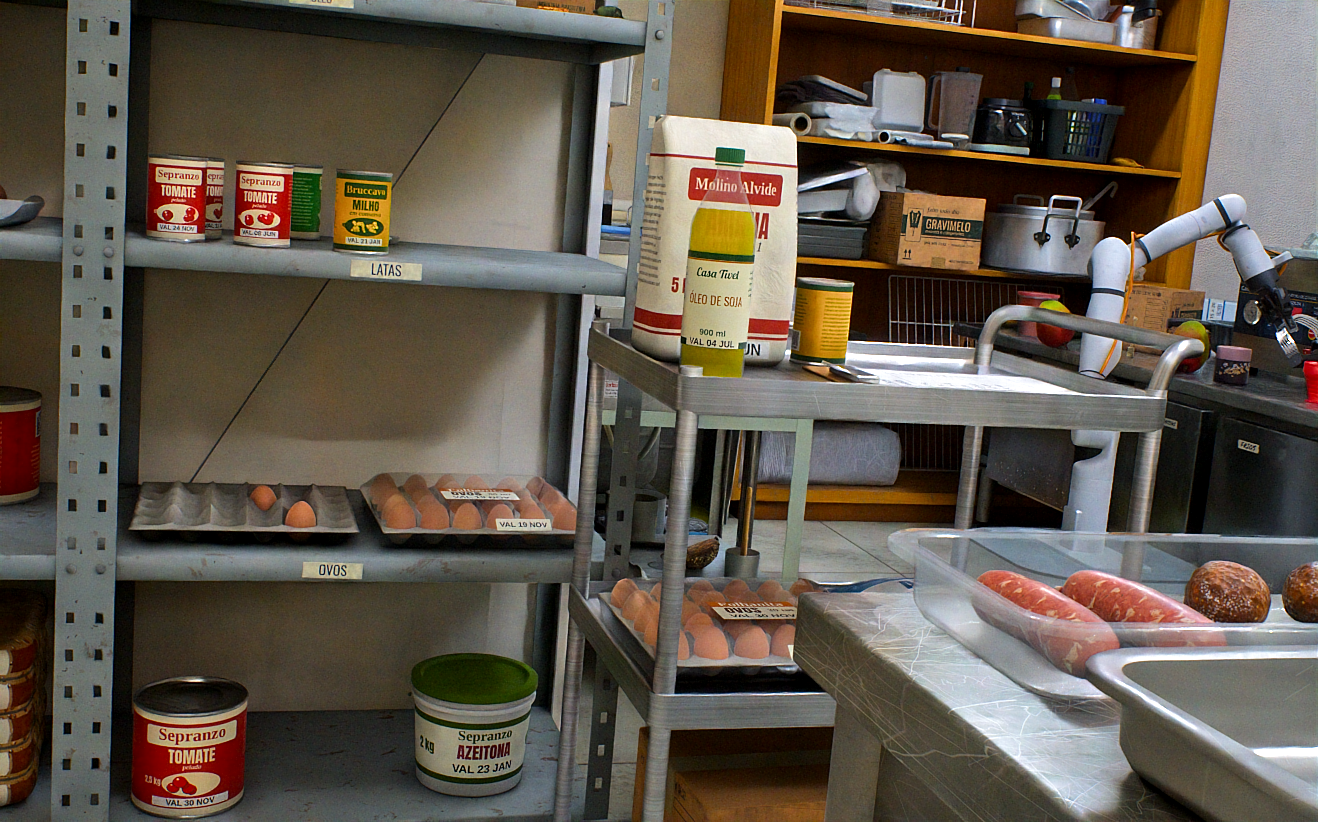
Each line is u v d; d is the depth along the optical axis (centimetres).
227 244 194.5
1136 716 55.1
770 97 459.5
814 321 190.4
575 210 244.3
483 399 247.7
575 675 201.2
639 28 198.2
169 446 235.4
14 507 212.2
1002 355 207.5
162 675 241.3
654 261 182.1
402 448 245.5
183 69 226.4
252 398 237.6
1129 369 385.3
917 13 516.2
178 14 221.8
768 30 459.9
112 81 181.6
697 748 190.8
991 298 517.8
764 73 462.0
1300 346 369.7
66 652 236.6
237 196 194.5
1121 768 57.0
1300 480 315.5
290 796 213.1
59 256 183.7
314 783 218.1
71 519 189.1
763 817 175.3
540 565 207.5
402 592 249.7
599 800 215.6
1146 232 521.3
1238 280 487.3
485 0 196.0
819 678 75.2
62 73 222.0
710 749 190.8
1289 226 464.6
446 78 237.1
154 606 239.1
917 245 473.0
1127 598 71.9
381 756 230.1
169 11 221.4
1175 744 52.9
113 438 188.8
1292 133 464.9
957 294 538.9
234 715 205.3
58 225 204.2
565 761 203.1
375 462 244.7
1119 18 507.9
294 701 247.9
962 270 487.5
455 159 239.7
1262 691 59.7
